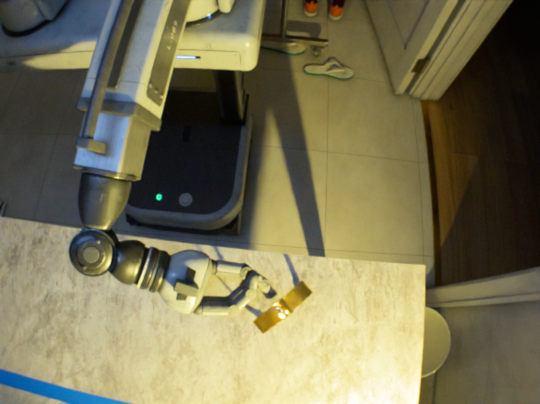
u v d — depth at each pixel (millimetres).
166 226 1297
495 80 1747
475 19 1086
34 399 477
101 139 380
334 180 1502
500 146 1603
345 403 505
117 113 371
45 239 568
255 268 570
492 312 871
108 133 380
